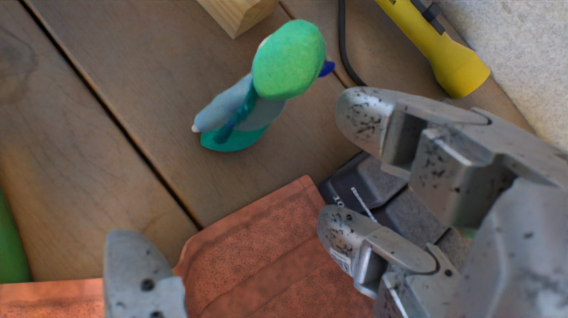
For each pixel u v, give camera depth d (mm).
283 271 222
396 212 200
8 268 166
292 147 252
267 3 252
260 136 222
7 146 190
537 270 53
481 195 95
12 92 198
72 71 213
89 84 217
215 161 229
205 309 200
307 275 228
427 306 118
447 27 351
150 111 223
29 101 200
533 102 350
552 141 358
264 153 243
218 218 220
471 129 102
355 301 235
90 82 216
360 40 304
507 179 94
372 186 200
